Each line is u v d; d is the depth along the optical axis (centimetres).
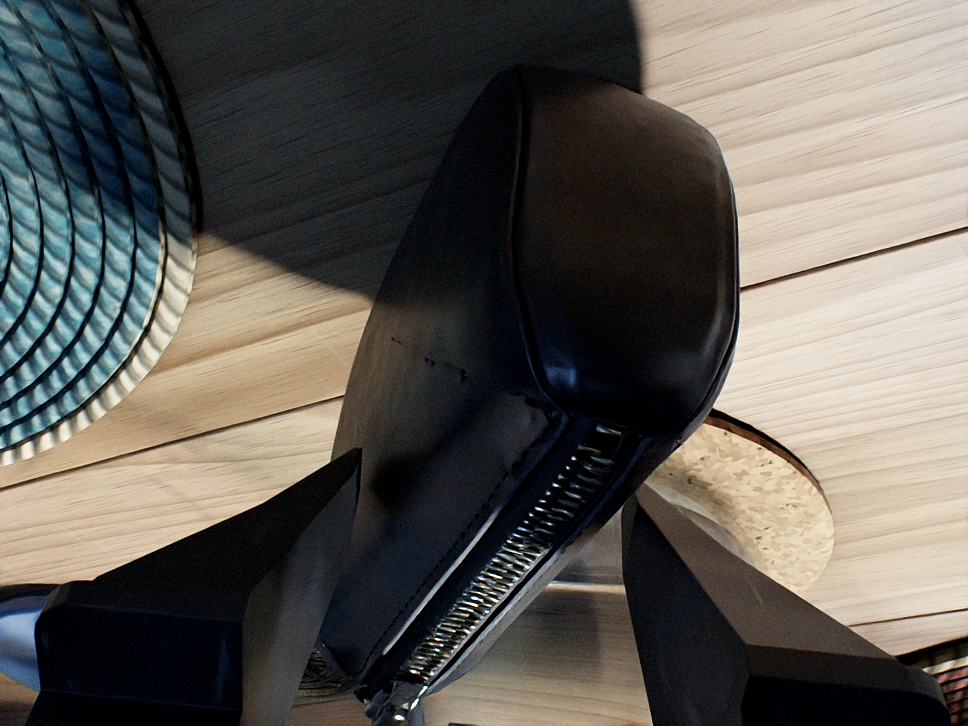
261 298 34.2
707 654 19.8
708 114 27.8
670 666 21.7
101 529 45.0
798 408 35.6
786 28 25.9
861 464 37.4
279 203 31.3
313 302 34.1
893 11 25.3
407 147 29.4
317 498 22.3
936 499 38.4
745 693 17.9
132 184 30.5
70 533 45.5
